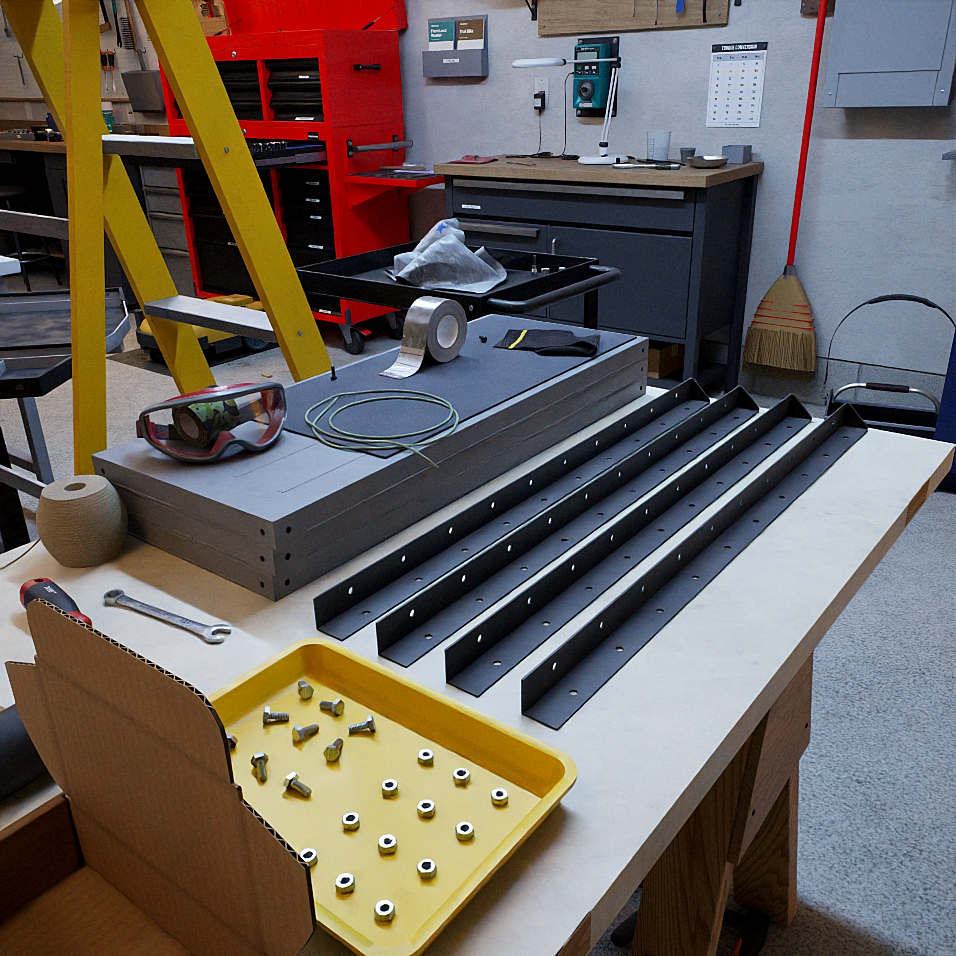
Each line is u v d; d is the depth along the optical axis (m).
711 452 1.123
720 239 3.383
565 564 0.888
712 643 0.814
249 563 0.905
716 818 1.032
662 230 3.311
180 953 0.540
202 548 0.950
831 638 2.161
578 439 1.270
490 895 0.573
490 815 0.628
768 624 0.839
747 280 3.605
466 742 0.690
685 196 3.192
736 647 0.807
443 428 1.062
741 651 0.802
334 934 0.518
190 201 4.786
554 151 3.955
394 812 0.633
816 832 1.623
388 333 4.813
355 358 4.405
